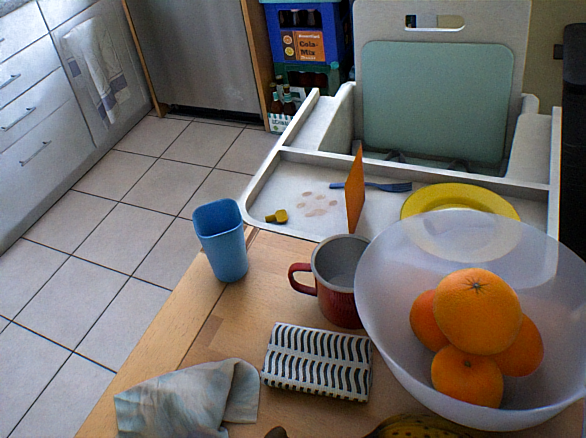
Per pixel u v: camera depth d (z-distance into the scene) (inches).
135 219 79.39
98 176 91.46
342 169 34.68
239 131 93.34
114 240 76.47
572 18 56.24
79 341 62.69
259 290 26.58
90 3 86.75
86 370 59.10
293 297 25.75
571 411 18.91
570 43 47.20
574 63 44.47
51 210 86.18
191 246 71.86
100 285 69.58
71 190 89.73
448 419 18.70
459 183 30.25
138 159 93.13
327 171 34.89
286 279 26.77
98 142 91.80
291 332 23.13
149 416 21.79
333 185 33.39
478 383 17.99
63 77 83.34
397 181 32.57
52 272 73.76
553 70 60.15
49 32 80.30
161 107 102.99
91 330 63.66
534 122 34.32
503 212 27.90
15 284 73.41
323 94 86.50
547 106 62.76
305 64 84.91
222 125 96.33
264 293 26.35
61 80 83.04
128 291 67.58
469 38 38.08
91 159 94.23
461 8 37.46
